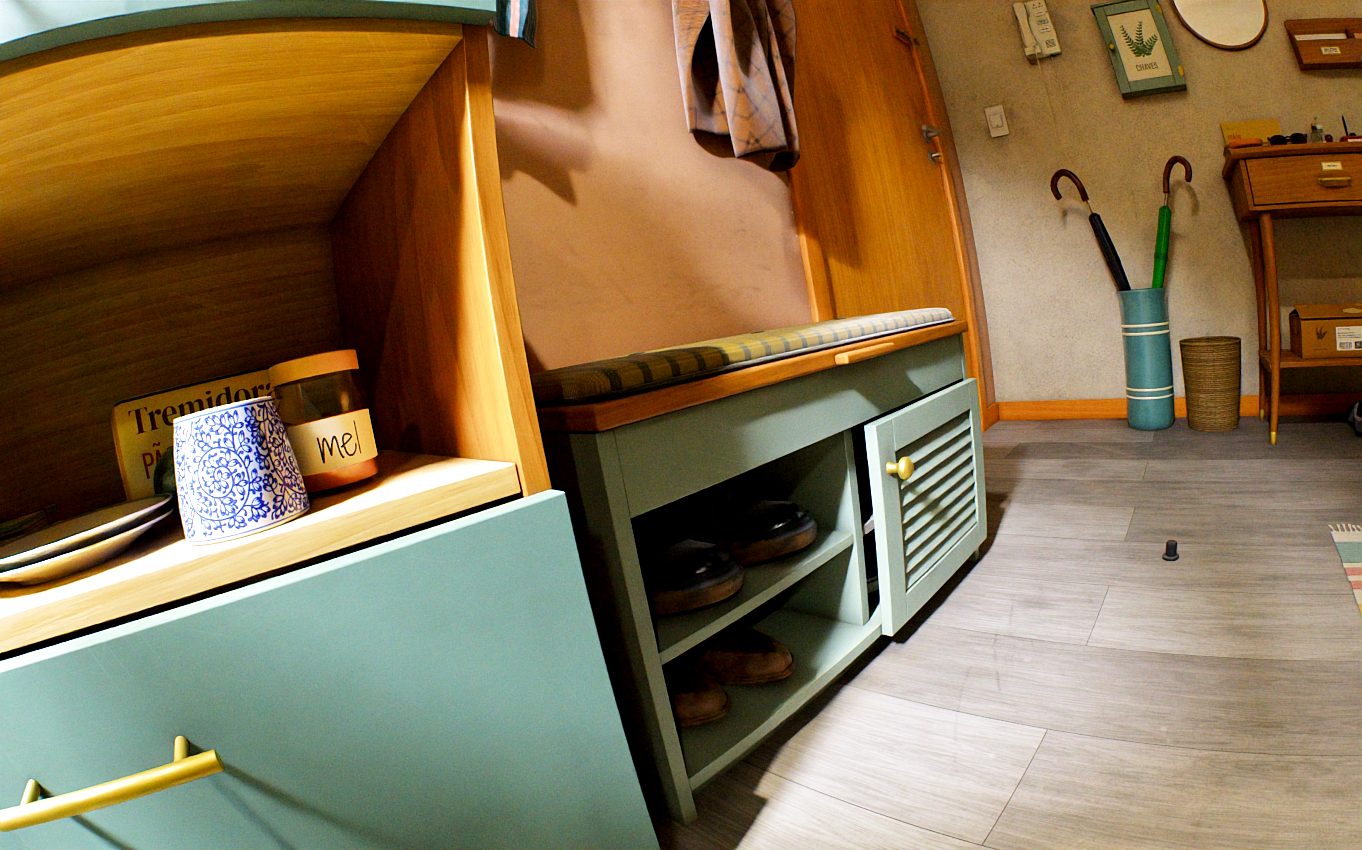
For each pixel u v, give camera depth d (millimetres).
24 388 347
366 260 515
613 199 944
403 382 485
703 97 1059
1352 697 333
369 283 517
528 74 825
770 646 713
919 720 637
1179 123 1387
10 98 126
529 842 316
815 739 648
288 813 217
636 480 504
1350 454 890
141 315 458
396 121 408
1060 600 814
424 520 312
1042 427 1903
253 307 558
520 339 351
